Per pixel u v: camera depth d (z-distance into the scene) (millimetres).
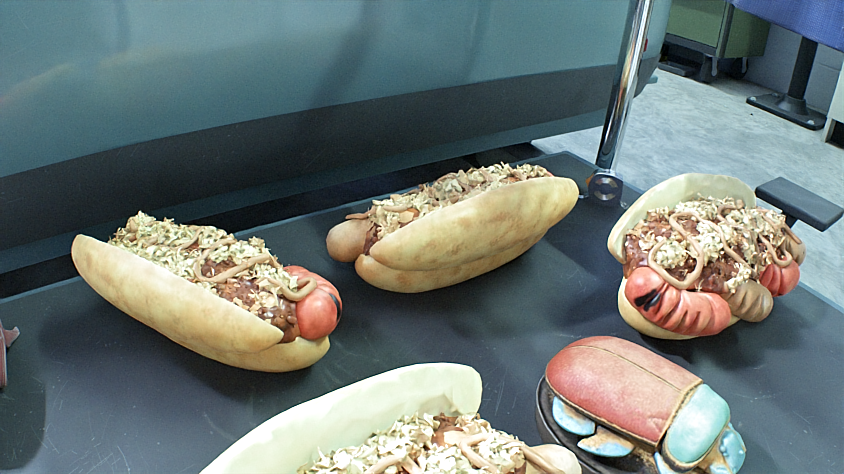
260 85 510
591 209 531
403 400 219
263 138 543
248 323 262
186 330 264
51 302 363
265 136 543
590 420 263
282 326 283
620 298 356
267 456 179
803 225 1162
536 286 418
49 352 318
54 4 365
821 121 1902
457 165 1330
